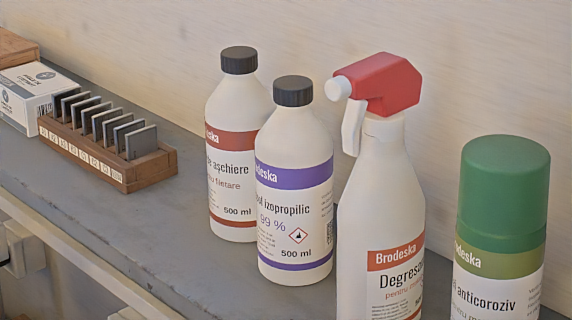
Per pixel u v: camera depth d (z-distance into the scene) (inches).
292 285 36.22
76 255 60.34
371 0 37.60
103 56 53.50
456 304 30.19
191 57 47.36
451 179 36.73
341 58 39.61
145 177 43.44
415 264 32.71
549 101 32.62
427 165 37.48
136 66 51.24
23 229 65.01
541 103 32.88
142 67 50.83
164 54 49.03
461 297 29.84
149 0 48.87
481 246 28.73
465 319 29.88
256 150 35.44
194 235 39.81
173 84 49.07
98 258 59.39
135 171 43.01
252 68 37.60
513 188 27.85
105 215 41.44
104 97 52.98
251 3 43.00
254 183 38.28
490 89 34.35
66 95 47.78
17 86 49.59
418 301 33.50
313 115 35.30
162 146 44.55
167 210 41.72
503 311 29.15
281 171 34.72
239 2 43.61
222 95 37.83
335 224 40.33
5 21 61.45
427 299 35.34
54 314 66.83
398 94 31.17
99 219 41.15
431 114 36.70
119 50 52.12
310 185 34.92
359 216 31.60
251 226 38.86
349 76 29.95
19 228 65.14
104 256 39.90
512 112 33.87
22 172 45.19
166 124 49.65
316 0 39.88
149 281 37.62
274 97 34.99
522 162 28.18
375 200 31.49
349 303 32.74
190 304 35.76
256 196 36.21
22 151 47.19
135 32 50.53
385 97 30.77
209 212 39.91
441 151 36.77
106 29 52.59
